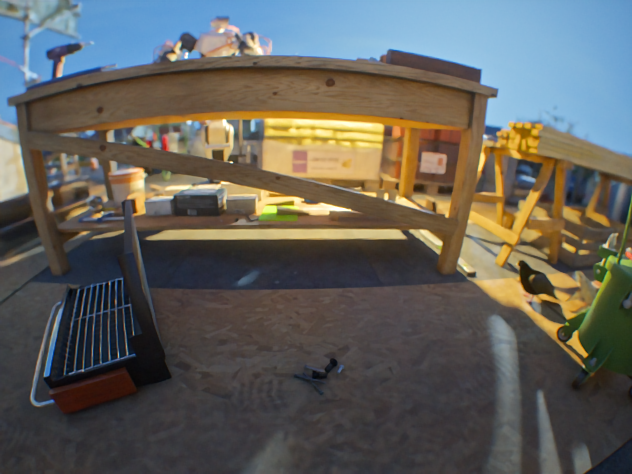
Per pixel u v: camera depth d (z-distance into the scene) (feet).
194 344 2.387
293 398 1.941
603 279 1.936
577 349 2.251
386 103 2.958
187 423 1.623
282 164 8.471
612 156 3.465
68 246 4.136
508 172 8.646
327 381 2.116
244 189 4.583
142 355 1.694
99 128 3.488
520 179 8.822
